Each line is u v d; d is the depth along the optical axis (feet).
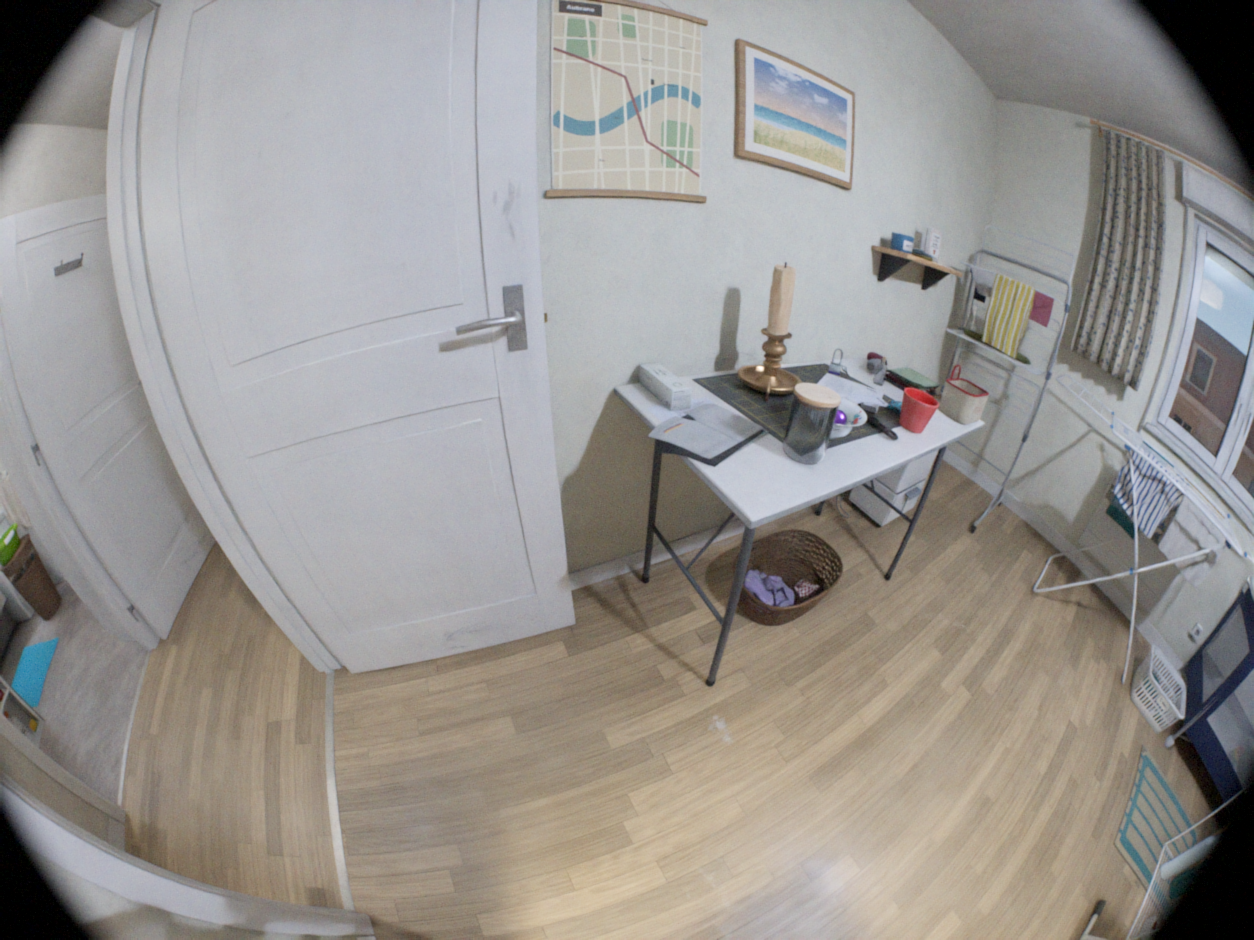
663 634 4.337
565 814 2.703
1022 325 3.704
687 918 1.891
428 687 3.651
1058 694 2.659
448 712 3.445
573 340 3.259
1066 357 4.077
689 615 4.546
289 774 2.463
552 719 3.485
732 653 4.095
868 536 5.534
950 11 1.484
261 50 0.736
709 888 2.105
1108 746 1.645
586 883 2.179
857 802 2.536
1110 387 3.281
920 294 4.739
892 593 4.590
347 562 2.906
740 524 5.568
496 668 3.927
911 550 5.219
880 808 2.422
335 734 2.992
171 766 1.822
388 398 2.396
